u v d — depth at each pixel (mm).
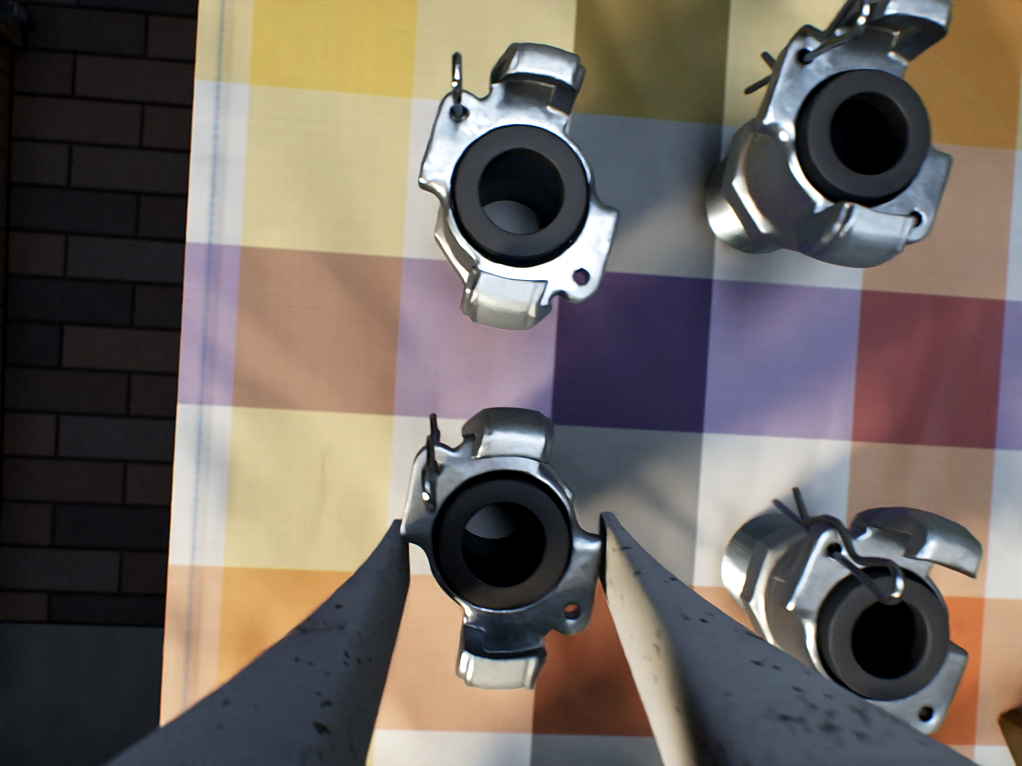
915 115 148
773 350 207
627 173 203
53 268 1039
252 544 198
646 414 205
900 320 209
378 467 200
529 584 144
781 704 83
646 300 204
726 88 204
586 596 148
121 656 1053
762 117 150
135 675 1055
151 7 1041
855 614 149
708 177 205
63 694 1048
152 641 1055
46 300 1038
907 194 151
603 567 155
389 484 200
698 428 206
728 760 76
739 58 205
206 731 80
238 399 197
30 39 1031
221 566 197
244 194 196
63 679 1048
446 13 199
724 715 82
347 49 197
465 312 140
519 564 170
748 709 82
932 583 153
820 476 208
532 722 204
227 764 74
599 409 204
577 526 149
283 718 82
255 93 196
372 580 124
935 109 209
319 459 199
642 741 206
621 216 203
